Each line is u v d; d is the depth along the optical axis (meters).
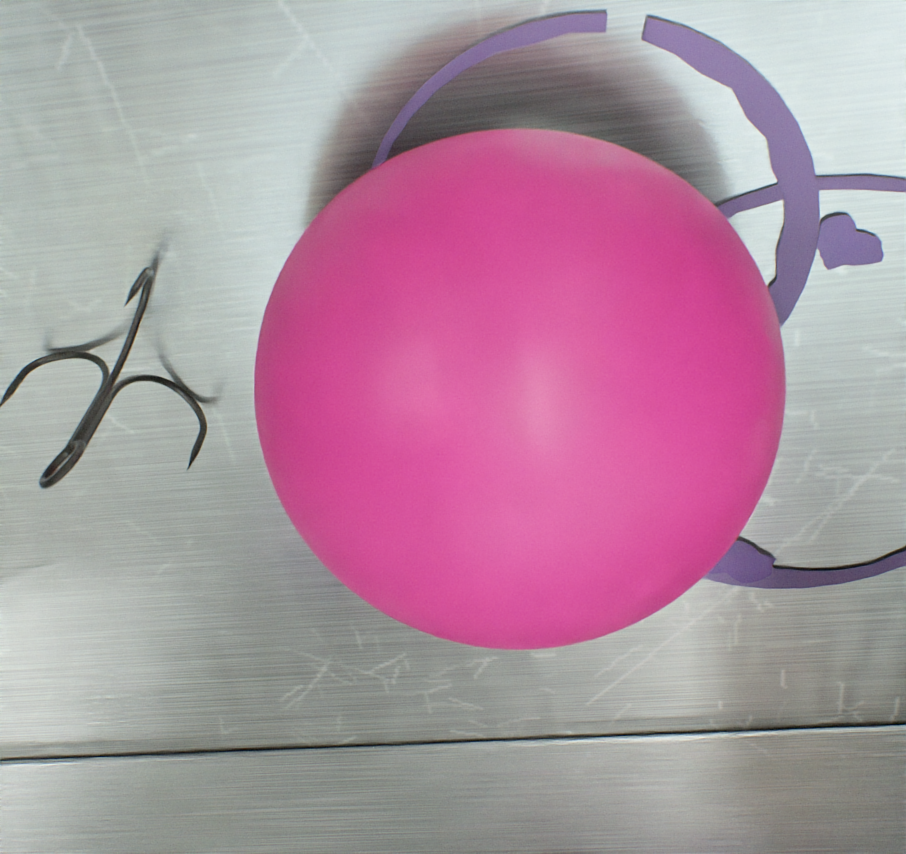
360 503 0.112
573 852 0.183
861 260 0.144
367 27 0.131
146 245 0.150
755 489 0.120
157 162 0.142
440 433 0.105
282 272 0.125
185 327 0.157
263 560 0.183
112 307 0.156
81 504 0.178
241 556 0.183
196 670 0.200
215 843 0.194
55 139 0.141
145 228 0.148
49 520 0.181
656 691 0.195
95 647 0.198
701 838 0.182
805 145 0.135
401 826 0.192
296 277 0.119
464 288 0.105
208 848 0.194
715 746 0.196
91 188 0.145
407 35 0.131
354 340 0.109
